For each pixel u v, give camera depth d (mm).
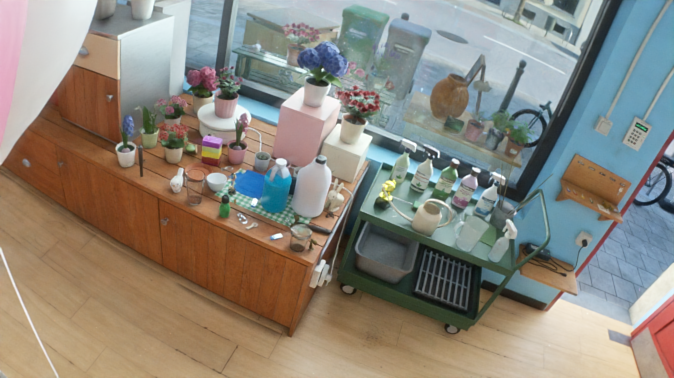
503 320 2470
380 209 2070
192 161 2049
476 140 2671
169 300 2046
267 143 2337
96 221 2144
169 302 2036
